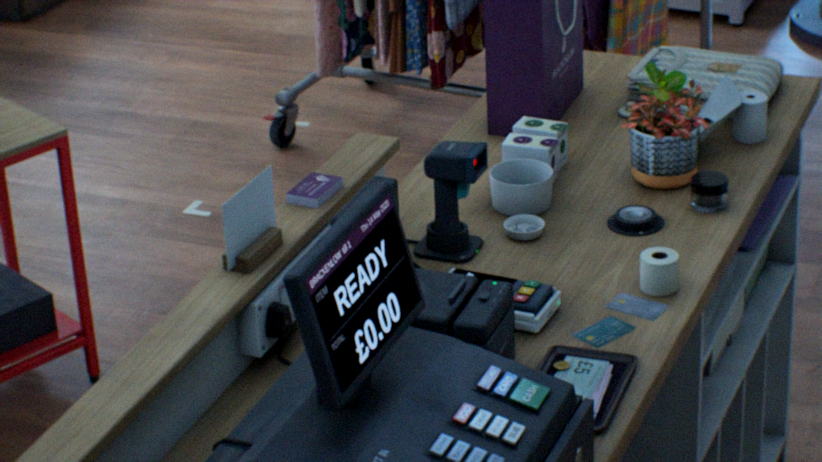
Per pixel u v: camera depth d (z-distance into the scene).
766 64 3.696
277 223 2.940
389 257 2.400
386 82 5.887
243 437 2.477
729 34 6.540
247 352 2.809
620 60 3.879
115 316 4.920
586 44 5.375
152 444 2.596
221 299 2.728
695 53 3.769
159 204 5.512
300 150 5.809
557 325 2.920
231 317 2.711
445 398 2.429
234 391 2.784
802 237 5.156
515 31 3.464
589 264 3.093
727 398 3.465
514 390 2.458
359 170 3.101
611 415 2.683
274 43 6.634
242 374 2.827
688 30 6.588
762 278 3.869
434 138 5.847
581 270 3.076
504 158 3.357
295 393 2.571
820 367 4.543
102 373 4.662
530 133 3.403
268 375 2.822
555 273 3.070
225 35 6.728
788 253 3.916
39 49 6.700
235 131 5.961
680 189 3.328
